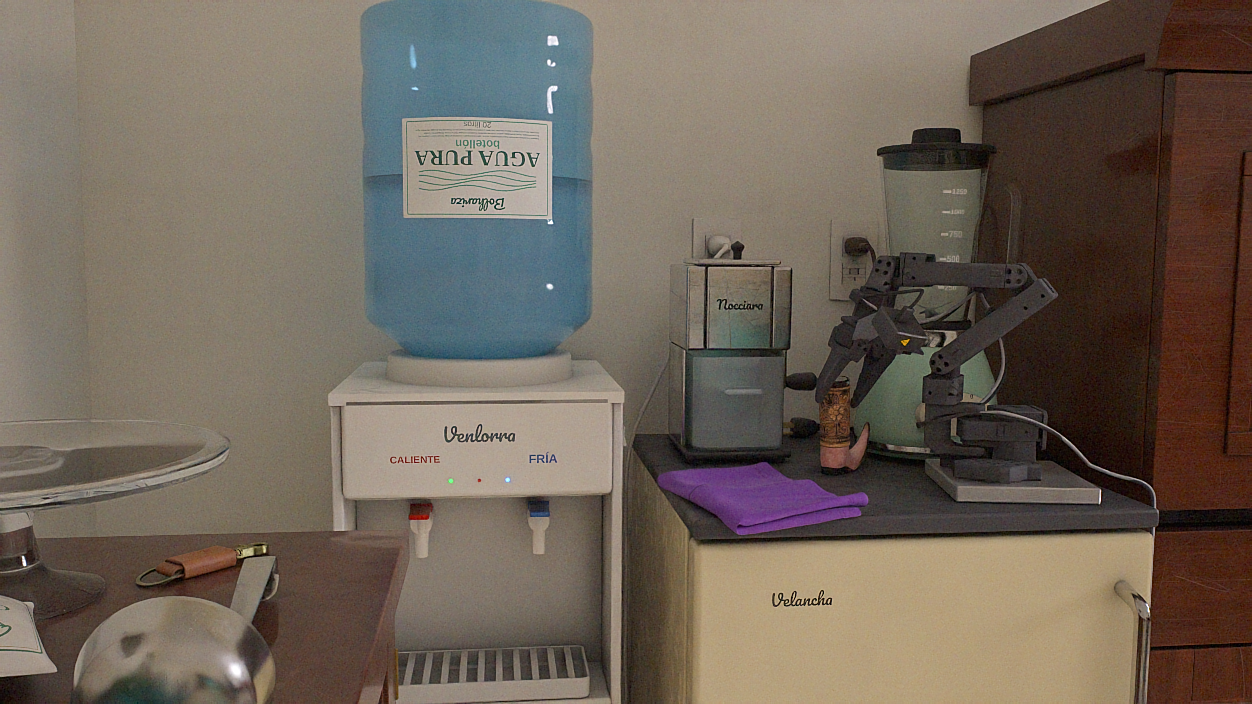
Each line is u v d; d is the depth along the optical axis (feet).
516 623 4.167
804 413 5.111
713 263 4.135
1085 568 3.507
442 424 3.711
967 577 3.459
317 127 4.709
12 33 3.959
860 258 5.051
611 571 3.877
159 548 2.744
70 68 4.501
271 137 4.690
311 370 4.811
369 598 2.367
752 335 4.174
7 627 1.847
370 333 4.826
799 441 4.691
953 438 4.157
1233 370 3.716
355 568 2.586
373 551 2.730
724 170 4.948
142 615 1.478
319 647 2.077
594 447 3.785
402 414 3.691
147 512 4.785
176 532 4.810
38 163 4.179
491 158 3.723
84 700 1.427
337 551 2.728
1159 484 3.742
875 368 3.953
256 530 4.852
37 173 4.170
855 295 3.794
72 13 4.526
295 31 4.658
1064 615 3.514
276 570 2.401
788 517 3.322
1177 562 3.781
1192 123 3.624
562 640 4.197
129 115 4.610
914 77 5.013
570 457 3.778
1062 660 3.530
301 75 4.680
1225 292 3.700
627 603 4.863
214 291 4.726
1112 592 3.527
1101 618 3.532
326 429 4.845
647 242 4.938
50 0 4.301
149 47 4.593
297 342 4.791
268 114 4.679
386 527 4.068
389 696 2.776
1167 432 3.726
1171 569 3.781
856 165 5.022
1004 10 5.034
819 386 3.914
